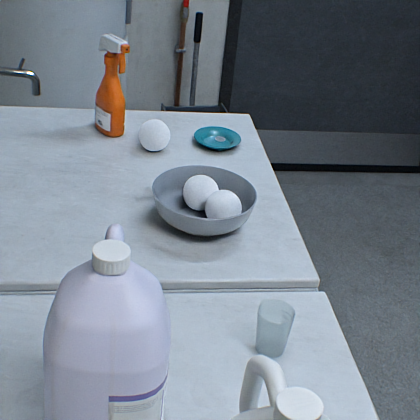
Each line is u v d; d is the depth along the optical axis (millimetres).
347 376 1164
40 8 2435
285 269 1382
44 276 1292
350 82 3597
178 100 3319
